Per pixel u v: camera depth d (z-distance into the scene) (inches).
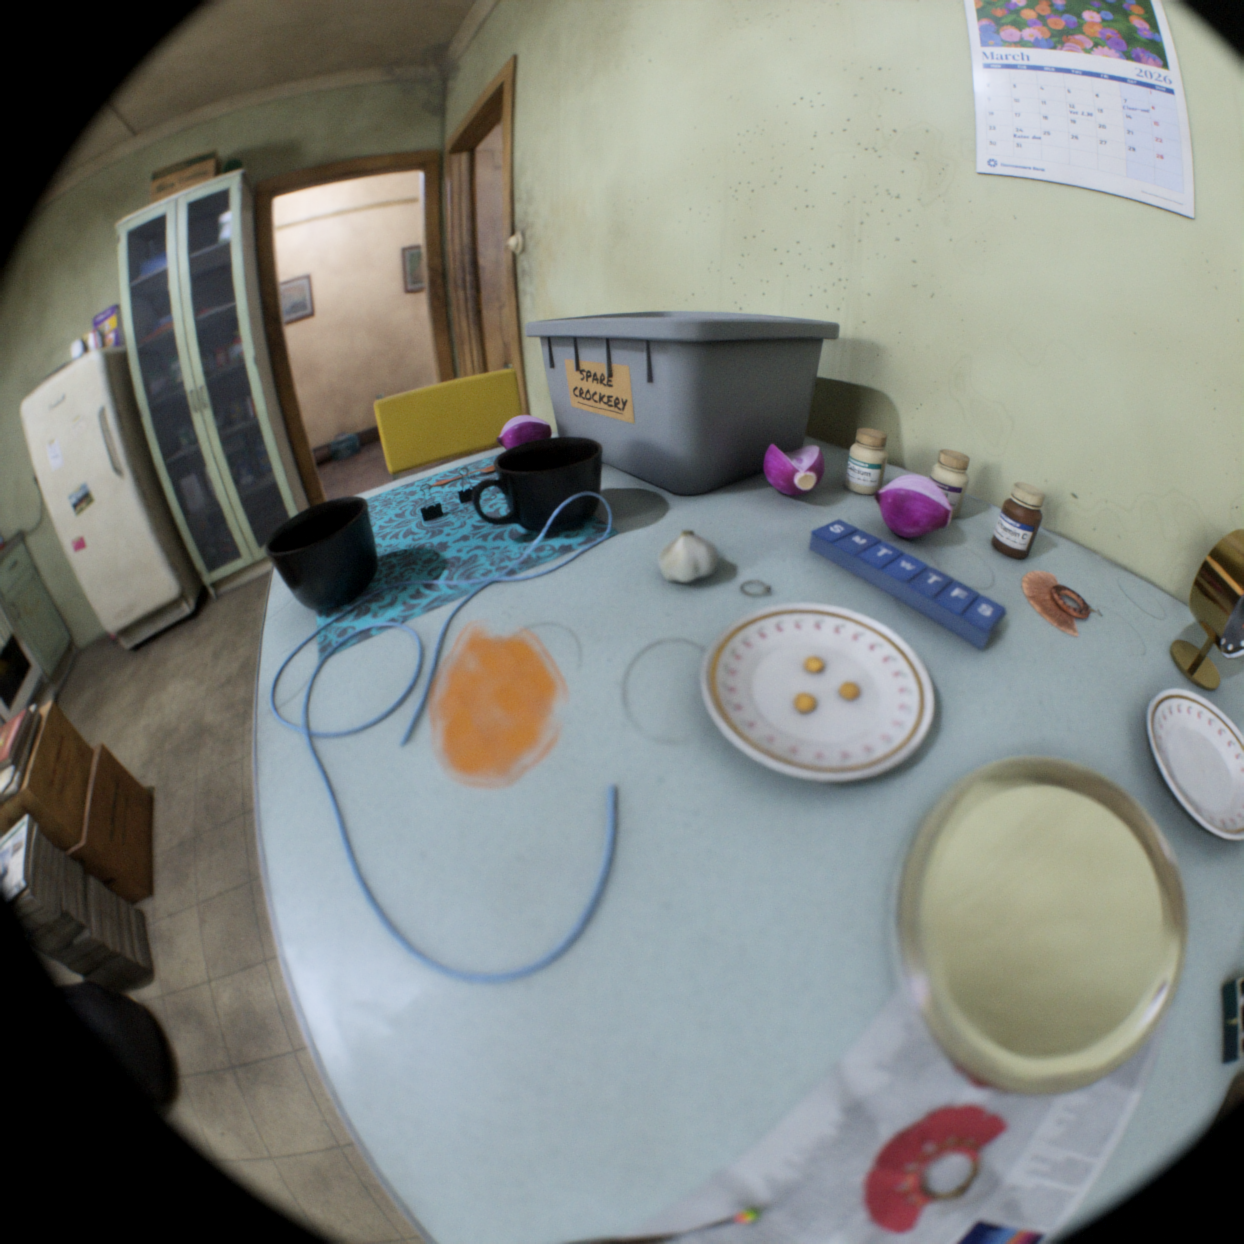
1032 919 5.38
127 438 33.35
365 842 6.81
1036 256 14.57
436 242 74.11
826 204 21.63
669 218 31.23
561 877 6.93
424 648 11.84
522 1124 2.99
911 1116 2.93
